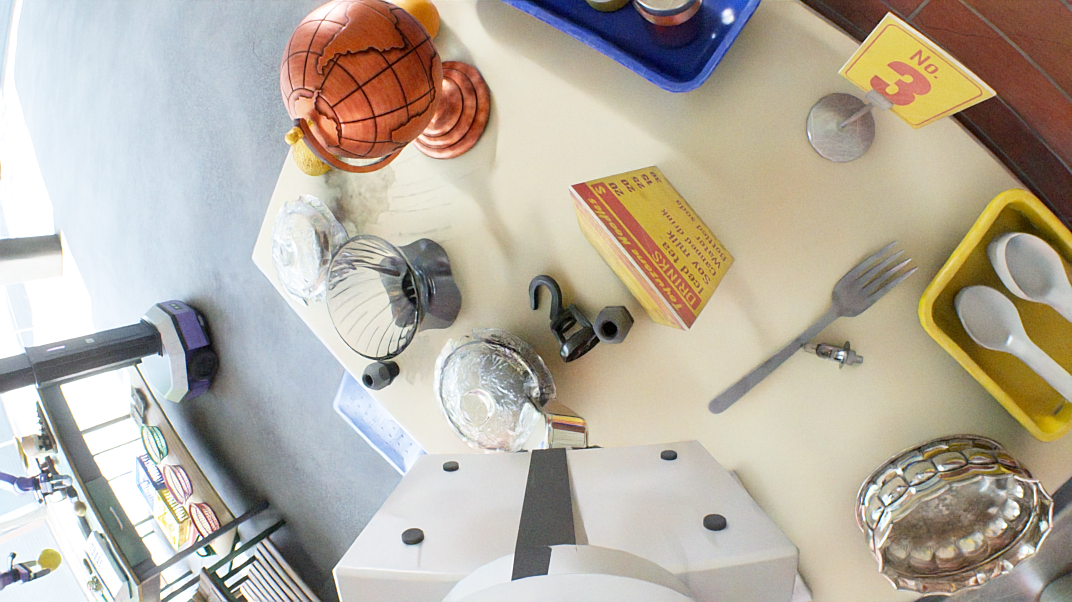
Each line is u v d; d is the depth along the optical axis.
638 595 0.064
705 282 0.275
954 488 0.275
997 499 0.259
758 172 0.318
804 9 0.276
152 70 1.891
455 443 0.488
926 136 0.258
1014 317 0.237
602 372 0.402
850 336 0.309
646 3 0.257
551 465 0.141
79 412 3.794
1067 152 0.201
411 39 0.267
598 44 0.311
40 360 1.259
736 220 0.332
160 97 1.877
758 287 0.334
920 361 0.288
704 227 0.334
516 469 0.147
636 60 0.307
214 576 1.575
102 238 2.514
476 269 0.435
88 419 3.623
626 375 0.393
